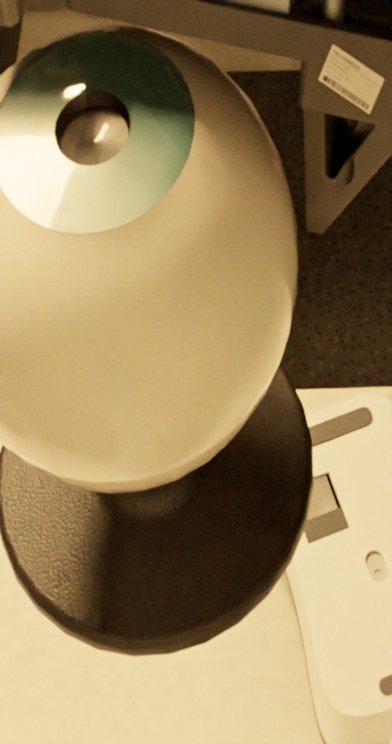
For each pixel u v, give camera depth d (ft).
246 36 1.563
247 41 1.564
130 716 2.316
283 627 2.369
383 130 1.597
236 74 6.530
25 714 2.327
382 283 6.008
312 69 1.559
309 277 6.039
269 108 6.436
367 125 1.652
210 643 2.363
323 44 1.549
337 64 1.551
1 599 2.415
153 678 2.342
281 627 2.369
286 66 3.120
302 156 6.312
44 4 3.070
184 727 2.304
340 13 1.557
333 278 6.031
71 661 2.362
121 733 2.305
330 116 1.635
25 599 2.413
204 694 2.326
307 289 6.014
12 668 2.361
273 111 6.428
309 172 1.656
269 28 1.556
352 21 1.573
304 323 5.943
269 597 2.393
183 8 1.568
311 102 1.568
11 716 2.326
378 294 5.986
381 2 1.586
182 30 1.574
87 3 1.587
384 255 6.068
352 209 6.178
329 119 1.632
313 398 2.551
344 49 1.546
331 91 1.561
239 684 2.330
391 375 5.817
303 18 1.553
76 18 3.088
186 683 2.336
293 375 5.839
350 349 5.878
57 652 2.370
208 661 2.350
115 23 3.090
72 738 2.306
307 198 1.679
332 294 5.997
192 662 2.350
